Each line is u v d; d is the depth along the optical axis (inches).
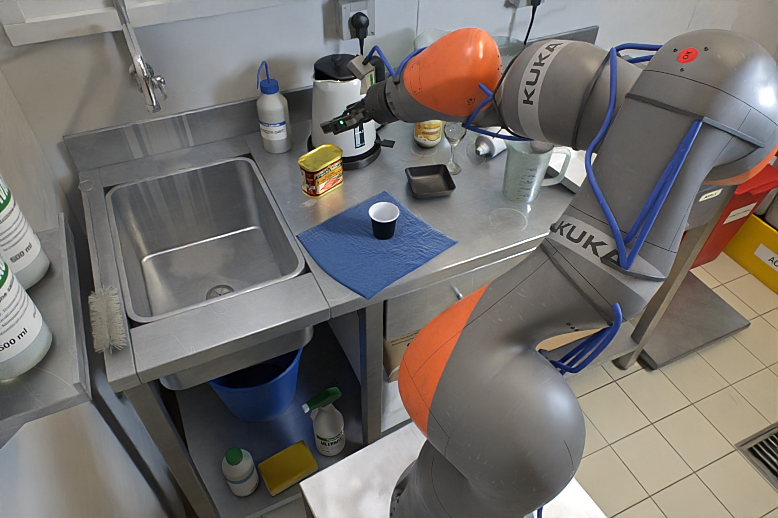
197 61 49.86
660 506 65.67
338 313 41.18
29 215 38.22
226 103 53.20
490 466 23.91
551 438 23.48
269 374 69.63
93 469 34.21
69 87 46.84
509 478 23.83
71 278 23.03
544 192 49.93
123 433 45.09
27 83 45.34
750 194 80.92
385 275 42.49
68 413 32.85
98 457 36.06
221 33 49.15
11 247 21.61
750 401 75.63
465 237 45.66
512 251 45.60
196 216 55.33
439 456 31.05
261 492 59.54
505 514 26.53
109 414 42.51
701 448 70.80
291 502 65.42
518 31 62.73
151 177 50.84
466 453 24.36
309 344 73.09
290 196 49.11
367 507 37.43
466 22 59.06
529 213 47.88
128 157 52.27
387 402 60.08
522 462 23.33
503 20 60.89
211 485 60.01
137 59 38.73
